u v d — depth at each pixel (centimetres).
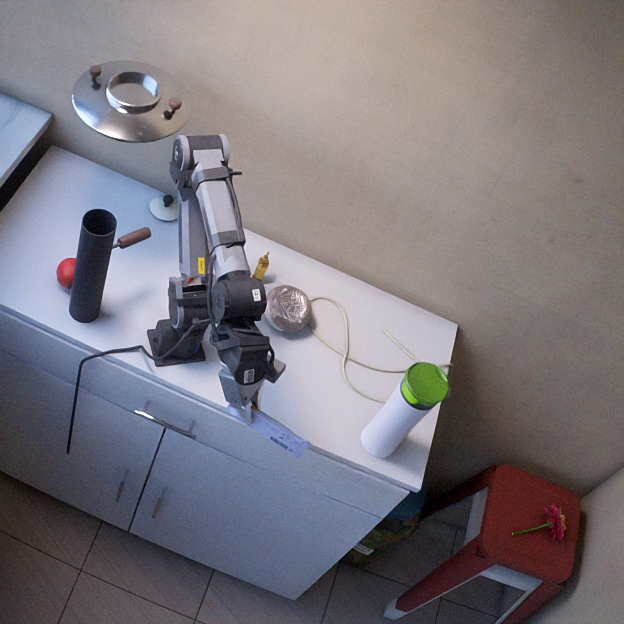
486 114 145.0
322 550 189.9
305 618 223.2
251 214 179.6
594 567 199.3
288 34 143.9
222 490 180.9
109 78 141.4
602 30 125.4
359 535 179.3
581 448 208.1
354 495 167.1
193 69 155.0
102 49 156.6
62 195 172.5
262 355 128.9
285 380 164.4
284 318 165.8
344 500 169.8
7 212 165.5
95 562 213.4
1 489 215.7
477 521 207.9
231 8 142.7
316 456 159.9
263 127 161.3
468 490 219.0
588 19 124.8
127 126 138.6
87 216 140.0
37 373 166.9
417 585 218.0
